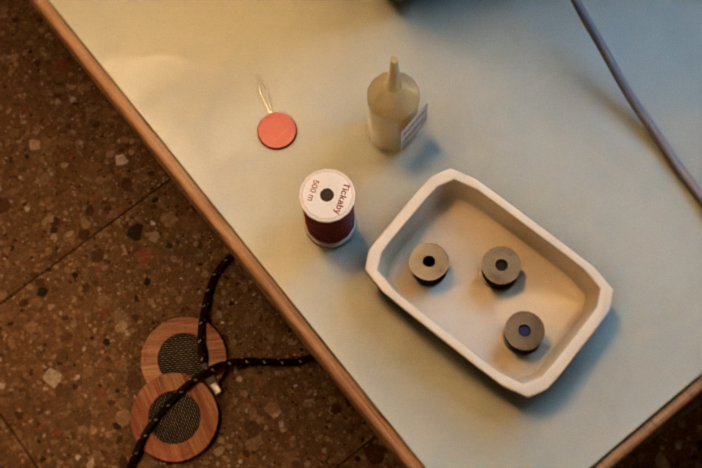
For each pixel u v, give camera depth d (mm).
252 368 1395
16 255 1445
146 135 667
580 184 647
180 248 1442
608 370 616
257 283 644
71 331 1414
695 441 1356
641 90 663
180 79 673
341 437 1368
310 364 1395
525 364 615
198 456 1366
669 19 676
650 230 638
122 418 1381
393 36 677
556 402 612
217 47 678
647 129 651
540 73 668
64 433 1378
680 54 669
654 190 645
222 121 664
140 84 672
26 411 1387
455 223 639
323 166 655
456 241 636
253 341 1405
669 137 654
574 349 598
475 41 675
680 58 668
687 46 670
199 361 1391
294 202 649
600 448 604
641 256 634
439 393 615
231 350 1402
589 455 603
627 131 656
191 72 674
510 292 627
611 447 604
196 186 656
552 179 649
